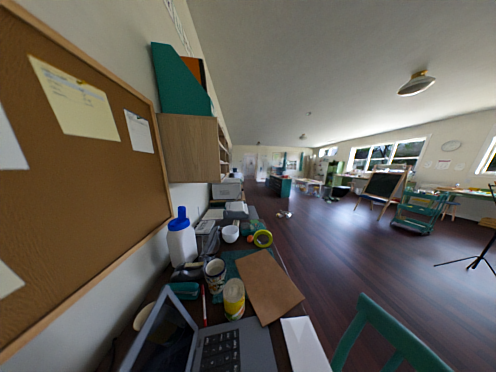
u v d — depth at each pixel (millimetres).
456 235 2079
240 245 728
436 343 800
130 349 182
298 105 2448
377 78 1663
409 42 1175
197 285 442
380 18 989
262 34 1124
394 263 1456
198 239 779
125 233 376
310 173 8126
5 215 183
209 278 414
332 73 1585
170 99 559
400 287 1167
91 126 293
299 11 952
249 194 4699
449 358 738
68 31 263
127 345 323
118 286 361
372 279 1245
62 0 255
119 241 357
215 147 613
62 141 244
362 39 1154
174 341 257
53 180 232
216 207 1409
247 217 1122
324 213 2946
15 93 193
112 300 344
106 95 329
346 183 5560
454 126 2911
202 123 575
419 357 256
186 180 638
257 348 314
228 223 936
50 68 230
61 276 240
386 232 2139
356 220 2593
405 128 3760
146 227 462
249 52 1307
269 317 377
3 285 180
